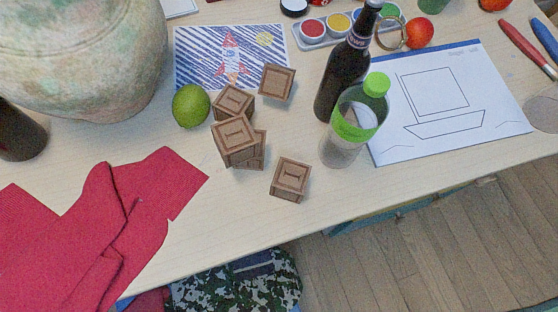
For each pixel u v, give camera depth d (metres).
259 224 0.501
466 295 1.187
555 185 1.377
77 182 0.504
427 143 0.566
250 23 0.645
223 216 0.501
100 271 0.443
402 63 0.626
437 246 1.244
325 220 0.511
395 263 1.208
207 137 0.548
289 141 0.557
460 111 0.595
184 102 0.500
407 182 0.546
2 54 0.355
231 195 0.514
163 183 0.510
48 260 0.447
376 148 0.555
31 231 0.471
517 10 0.709
